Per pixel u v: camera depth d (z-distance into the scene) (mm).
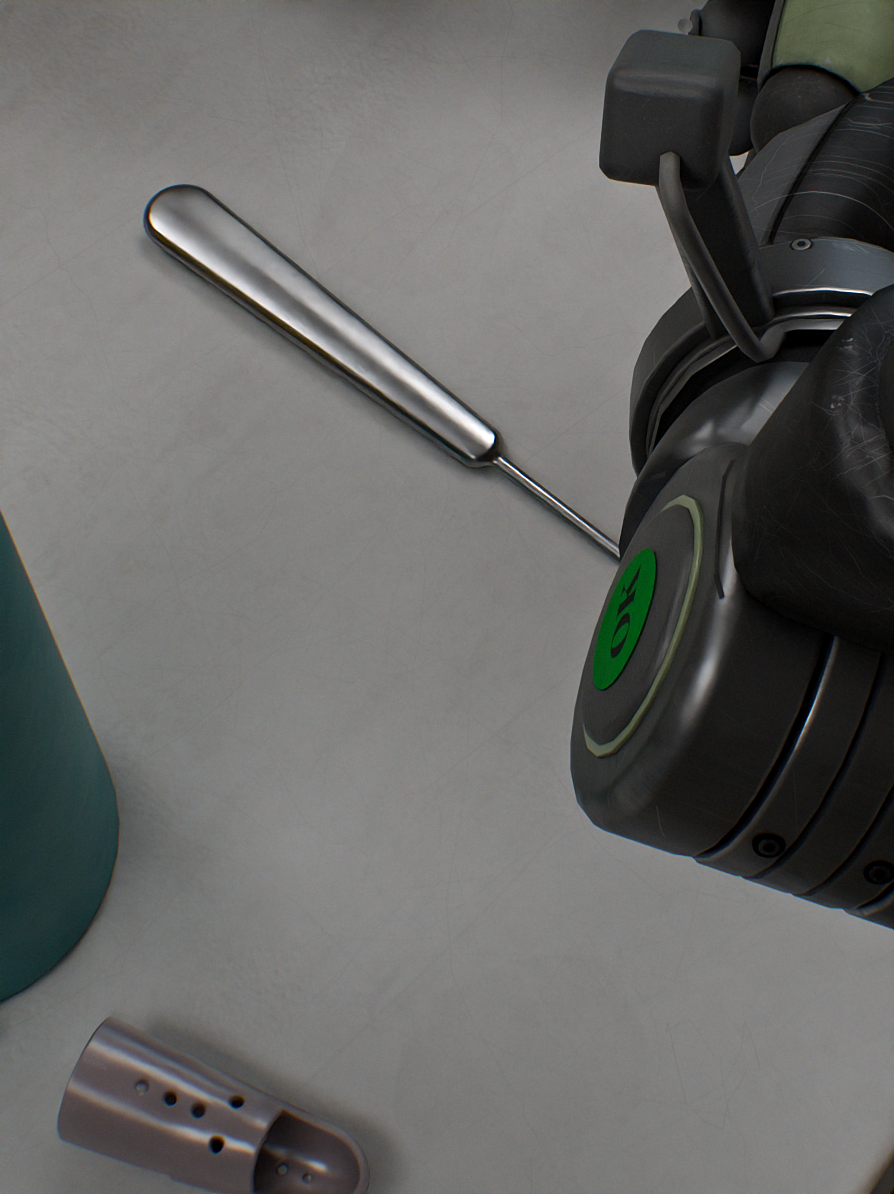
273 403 770
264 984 703
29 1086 694
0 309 784
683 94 512
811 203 608
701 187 518
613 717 533
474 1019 698
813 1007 697
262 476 761
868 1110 686
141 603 746
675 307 598
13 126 808
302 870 715
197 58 816
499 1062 694
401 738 729
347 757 727
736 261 563
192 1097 671
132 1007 702
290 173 800
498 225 791
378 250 789
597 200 793
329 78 812
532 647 738
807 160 614
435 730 730
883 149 618
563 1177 682
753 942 704
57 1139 689
